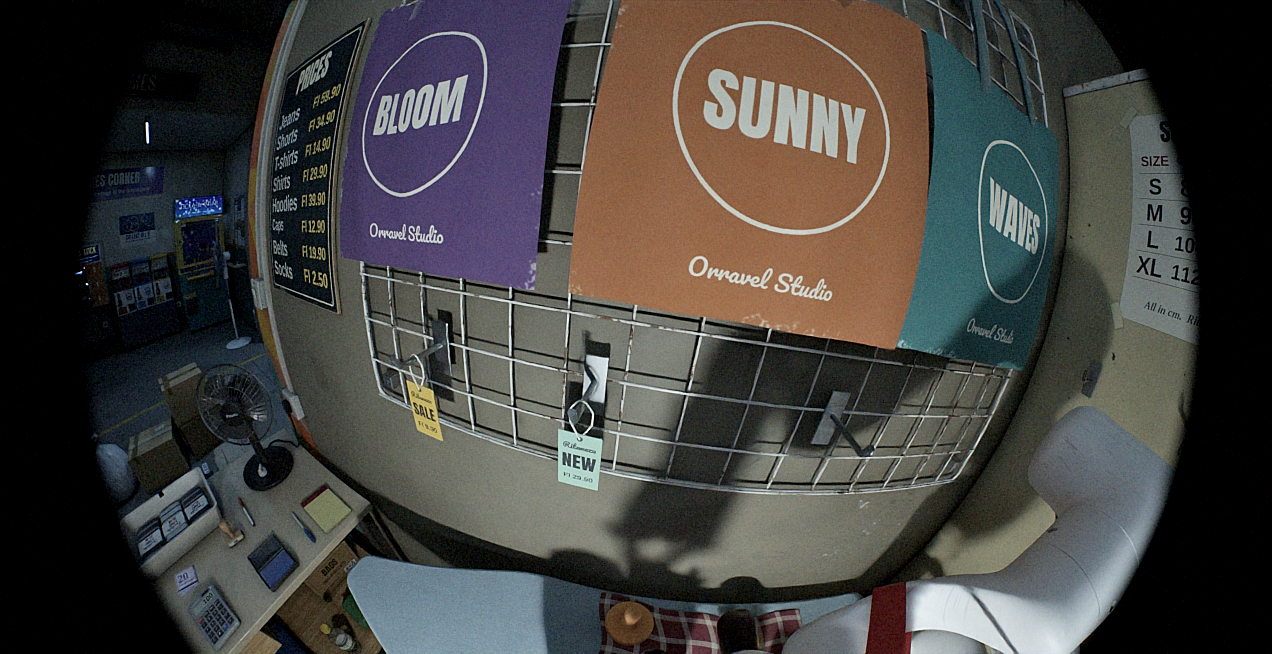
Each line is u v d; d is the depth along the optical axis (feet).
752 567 1.448
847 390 1.076
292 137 1.069
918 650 0.377
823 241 0.705
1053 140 0.396
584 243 0.841
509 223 0.834
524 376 1.244
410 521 1.898
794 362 1.077
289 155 1.107
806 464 1.192
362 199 0.849
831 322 0.785
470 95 0.724
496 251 0.864
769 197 0.704
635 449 1.270
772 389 1.116
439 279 1.183
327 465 2.044
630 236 0.795
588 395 0.999
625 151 0.740
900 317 0.762
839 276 0.734
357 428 1.636
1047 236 0.507
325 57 0.896
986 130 0.507
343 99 0.972
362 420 1.588
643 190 0.747
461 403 1.347
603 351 1.163
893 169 0.625
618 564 1.561
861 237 0.699
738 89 0.645
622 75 0.696
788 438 1.166
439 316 1.232
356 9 0.819
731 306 0.823
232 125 3.439
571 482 1.053
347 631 1.135
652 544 1.456
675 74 0.647
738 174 0.705
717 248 0.766
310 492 1.476
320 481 1.645
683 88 0.656
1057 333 0.698
